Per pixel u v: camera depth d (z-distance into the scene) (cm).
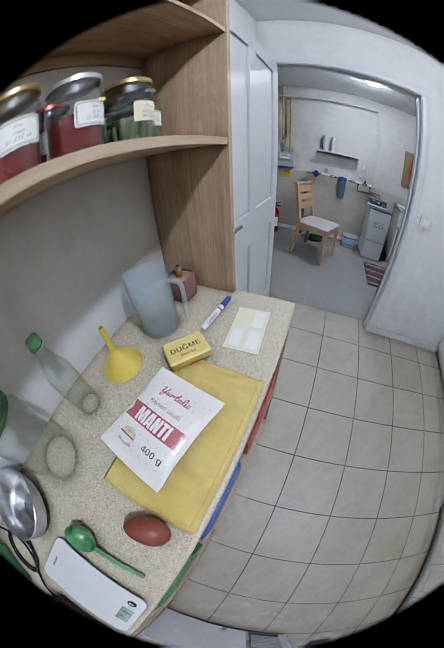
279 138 236.4
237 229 70.2
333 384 139.8
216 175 42.1
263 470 102.0
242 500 89.2
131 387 43.0
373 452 100.8
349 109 158.3
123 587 10.0
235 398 41.5
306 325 180.6
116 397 41.0
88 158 13.1
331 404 129.1
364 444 106.0
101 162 18.7
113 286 50.3
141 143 18.1
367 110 146.1
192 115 31.7
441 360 138.2
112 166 35.0
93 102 10.4
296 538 69.5
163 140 20.9
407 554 36.6
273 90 68.7
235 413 39.3
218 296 64.5
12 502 12.8
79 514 20.4
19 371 26.6
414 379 134.1
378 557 45.0
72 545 12.7
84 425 35.2
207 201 47.8
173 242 60.5
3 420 14.4
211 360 48.5
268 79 59.8
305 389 138.6
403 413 115.8
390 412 118.5
